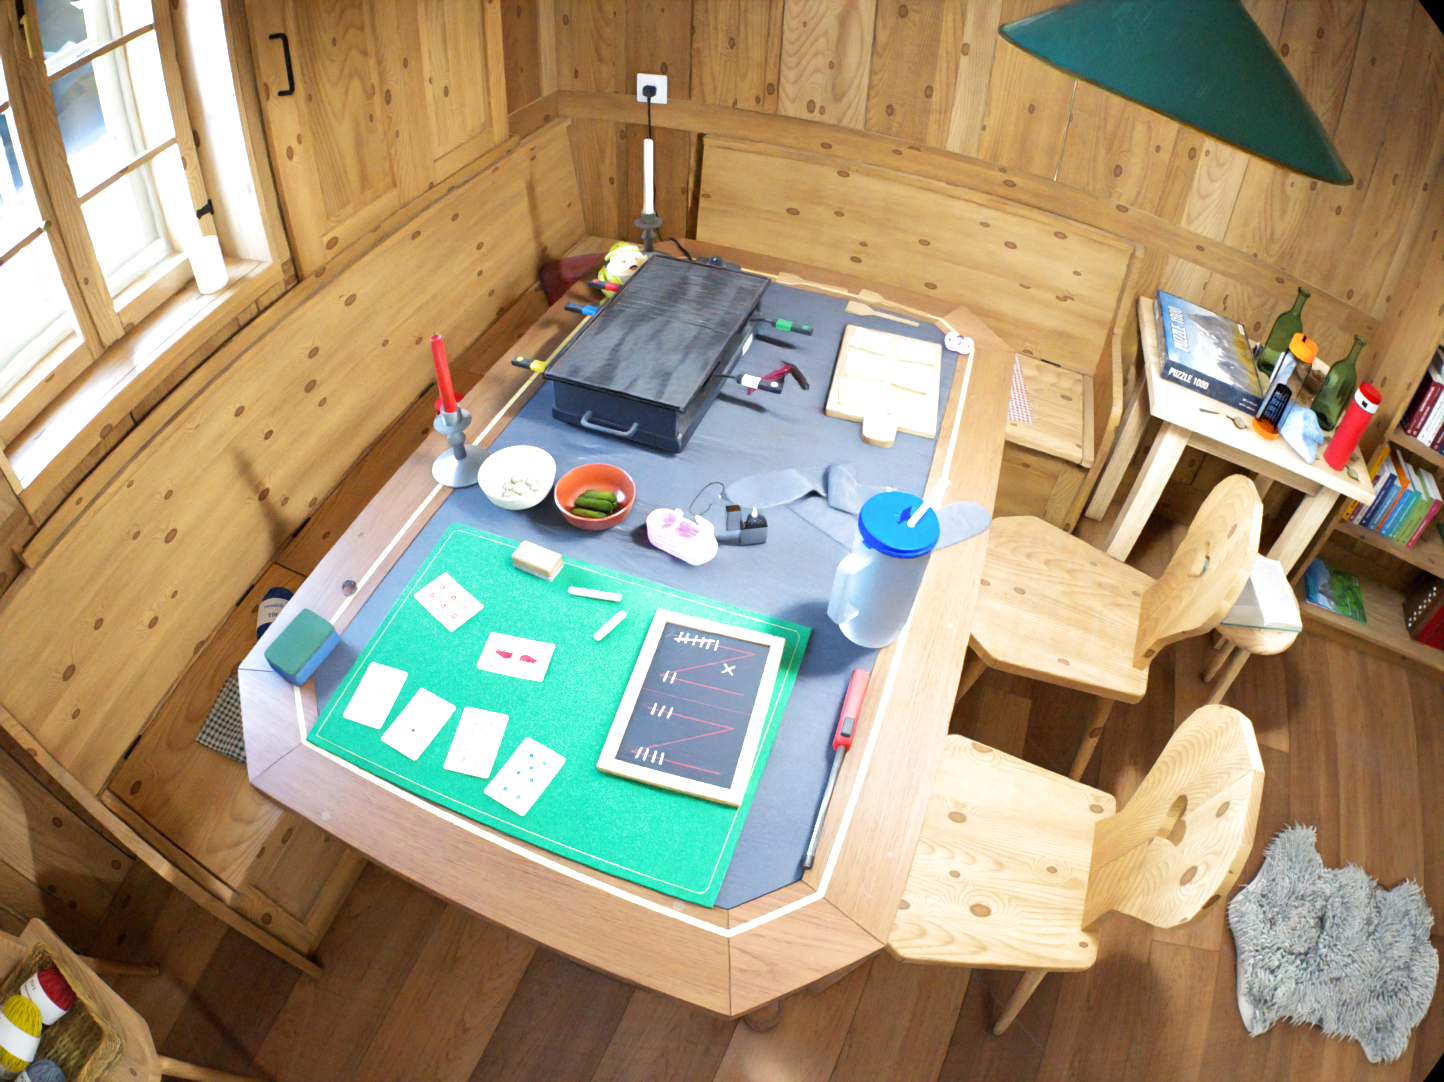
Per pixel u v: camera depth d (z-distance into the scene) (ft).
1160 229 5.626
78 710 3.577
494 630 3.462
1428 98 3.396
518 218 6.818
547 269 7.256
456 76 5.289
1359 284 4.919
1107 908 3.344
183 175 3.950
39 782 3.501
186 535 4.266
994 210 6.132
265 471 4.817
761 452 4.272
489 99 5.815
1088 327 6.399
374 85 4.547
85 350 3.696
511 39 5.882
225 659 4.446
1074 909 3.574
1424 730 5.662
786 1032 4.468
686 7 5.870
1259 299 5.601
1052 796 4.028
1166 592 4.560
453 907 4.967
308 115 4.107
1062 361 6.691
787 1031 4.473
